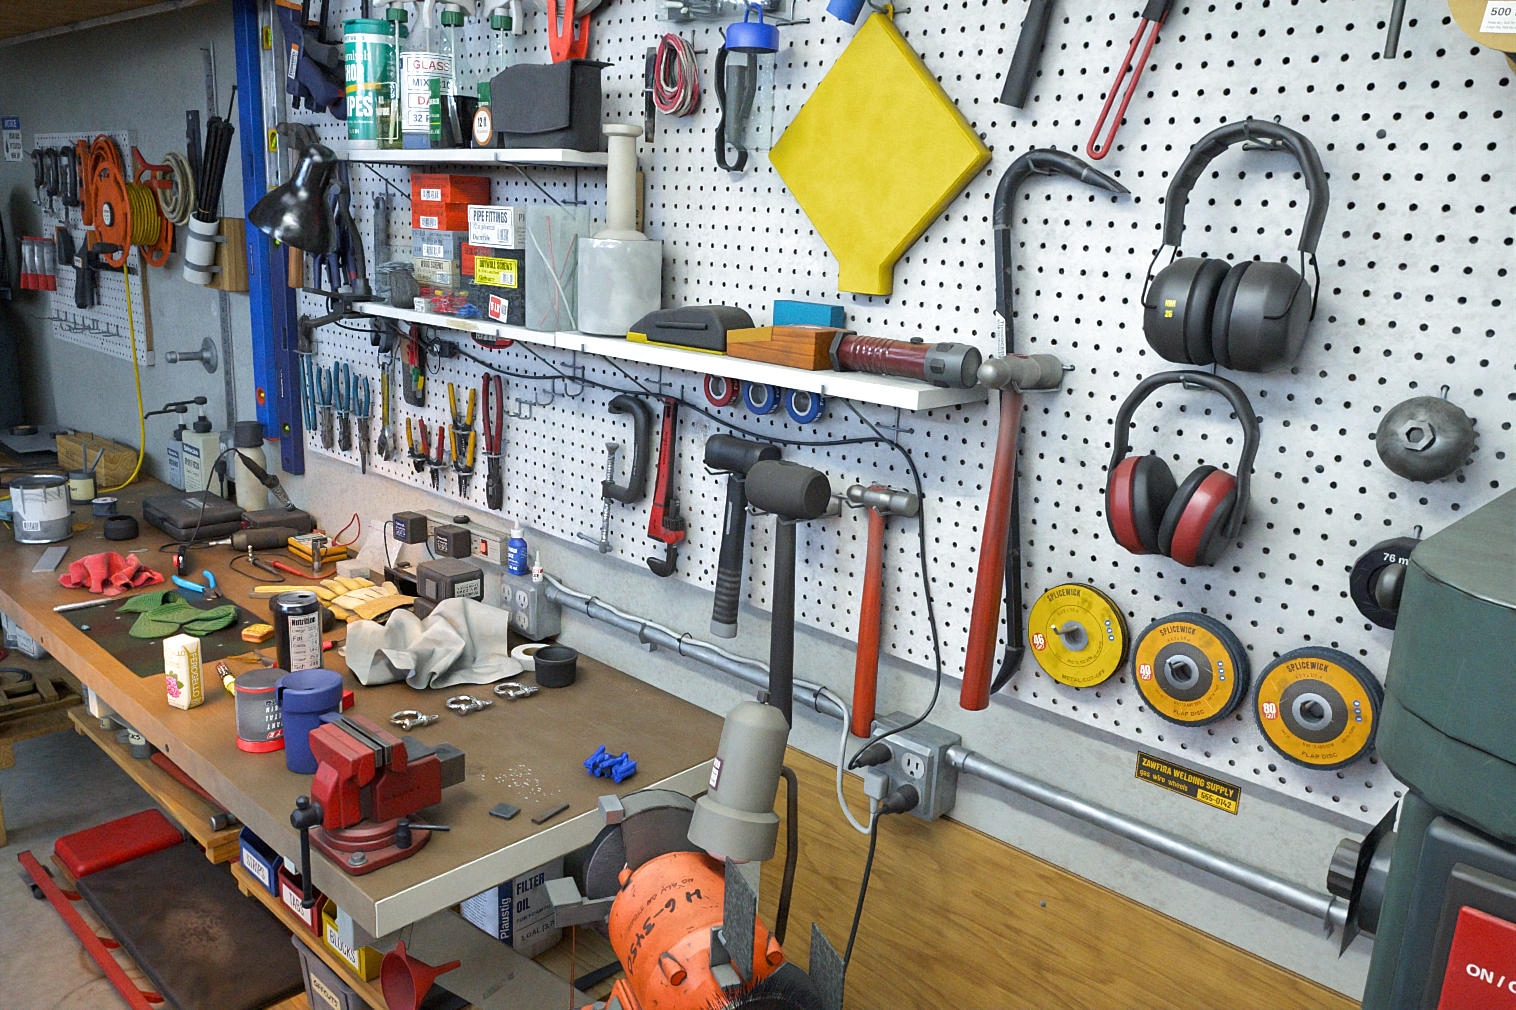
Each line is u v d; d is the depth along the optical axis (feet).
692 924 3.581
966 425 4.447
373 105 6.356
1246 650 3.824
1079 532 4.183
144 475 10.696
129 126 9.917
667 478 5.532
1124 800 4.304
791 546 4.811
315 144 6.342
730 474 5.023
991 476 4.403
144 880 8.987
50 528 8.018
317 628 5.688
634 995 3.844
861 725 4.876
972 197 4.284
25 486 7.892
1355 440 3.500
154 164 9.665
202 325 9.468
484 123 5.617
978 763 4.615
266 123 8.050
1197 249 3.743
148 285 10.144
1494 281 3.195
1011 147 4.163
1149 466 3.717
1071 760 4.435
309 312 7.990
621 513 5.967
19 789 10.856
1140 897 4.317
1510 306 3.177
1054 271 4.100
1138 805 4.267
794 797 4.014
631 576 6.111
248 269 8.535
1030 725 4.539
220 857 7.415
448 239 6.200
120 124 10.050
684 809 4.197
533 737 5.445
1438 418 3.176
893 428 4.658
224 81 8.547
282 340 8.327
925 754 4.665
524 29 5.935
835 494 4.930
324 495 8.410
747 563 5.383
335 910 6.375
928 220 4.365
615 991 3.920
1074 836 4.475
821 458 4.977
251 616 6.817
